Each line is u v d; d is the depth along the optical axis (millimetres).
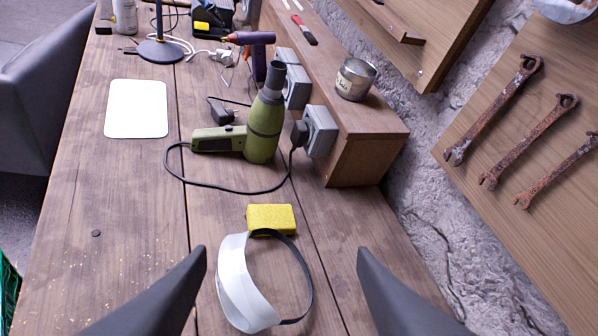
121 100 749
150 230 544
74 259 480
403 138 672
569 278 401
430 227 672
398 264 629
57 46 1122
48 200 534
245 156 721
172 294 86
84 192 562
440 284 657
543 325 465
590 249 380
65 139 632
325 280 564
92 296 451
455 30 539
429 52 594
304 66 780
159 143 690
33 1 2624
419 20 613
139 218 555
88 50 861
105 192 573
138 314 75
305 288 544
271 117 633
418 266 638
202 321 466
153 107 761
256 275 538
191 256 109
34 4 2595
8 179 1472
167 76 870
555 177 401
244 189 662
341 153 646
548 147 418
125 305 79
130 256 505
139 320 73
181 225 566
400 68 668
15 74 948
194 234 561
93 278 468
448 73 608
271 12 1013
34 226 1354
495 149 486
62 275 460
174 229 557
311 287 528
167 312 81
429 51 594
